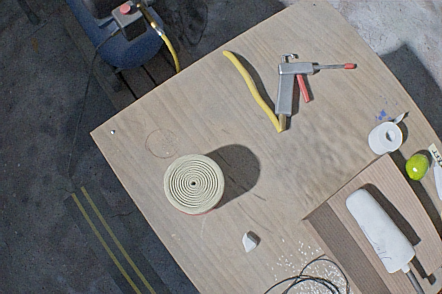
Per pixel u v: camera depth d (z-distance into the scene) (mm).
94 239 1456
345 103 778
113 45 1163
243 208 720
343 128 764
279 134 757
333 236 667
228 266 692
